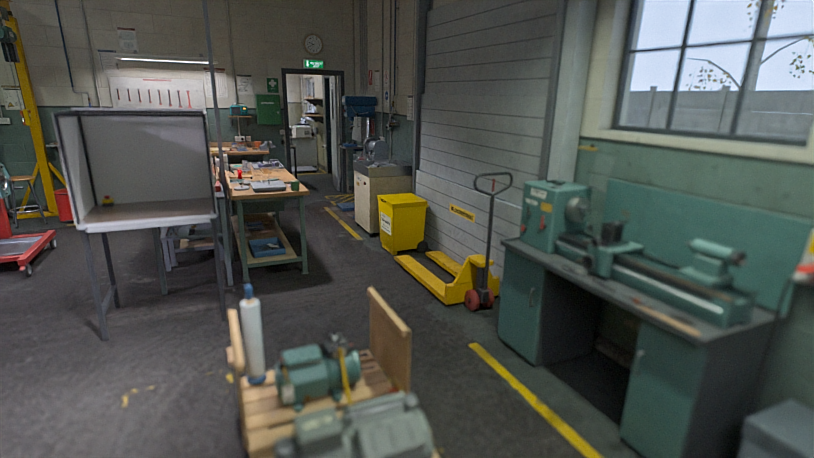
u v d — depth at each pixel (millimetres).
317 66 7317
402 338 2380
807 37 2079
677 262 2570
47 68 5982
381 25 6348
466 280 3837
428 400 2679
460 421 2512
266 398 2461
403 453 1764
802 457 1798
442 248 5003
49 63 5976
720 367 1999
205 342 3247
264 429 2257
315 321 3574
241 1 6669
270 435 2188
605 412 2612
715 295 2016
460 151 4533
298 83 11780
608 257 2458
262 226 5243
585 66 3055
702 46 2503
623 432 2366
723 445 2223
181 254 4968
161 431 2398
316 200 7587
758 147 2187
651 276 2306
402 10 5670
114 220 3084
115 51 6221
